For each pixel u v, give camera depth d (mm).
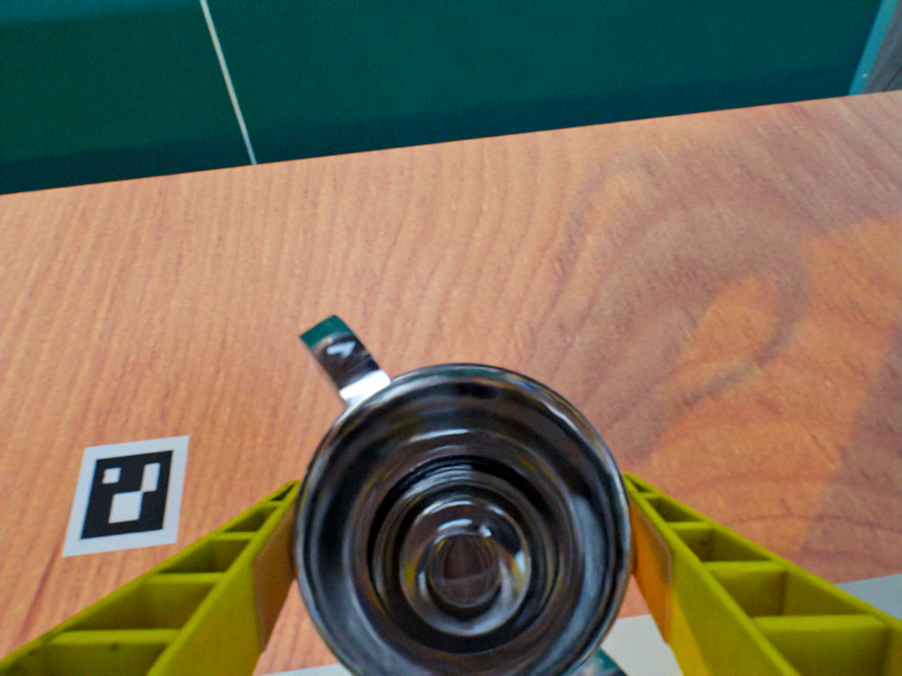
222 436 255
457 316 283
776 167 327
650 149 338
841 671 73
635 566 112
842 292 283
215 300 293
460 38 604
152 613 89
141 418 261
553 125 677
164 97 606
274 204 325
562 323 279
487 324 280
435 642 173
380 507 153
